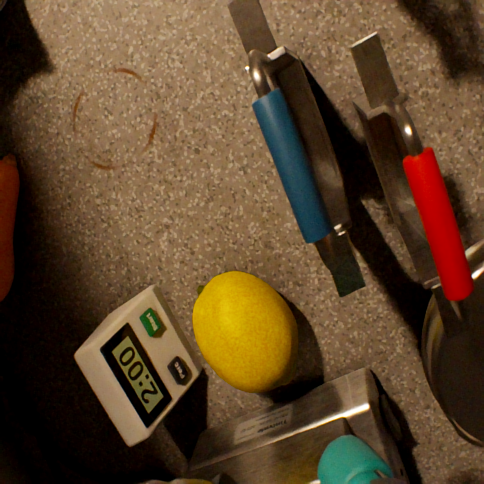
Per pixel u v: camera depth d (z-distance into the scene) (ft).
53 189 1.410
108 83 1.304
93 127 1.342
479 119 1.161
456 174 1.204
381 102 0.789
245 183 1.307
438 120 1.181
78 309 1.494
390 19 1.143
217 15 1.213
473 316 1.048
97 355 1.230
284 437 1.254
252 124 1.266
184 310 1.429
